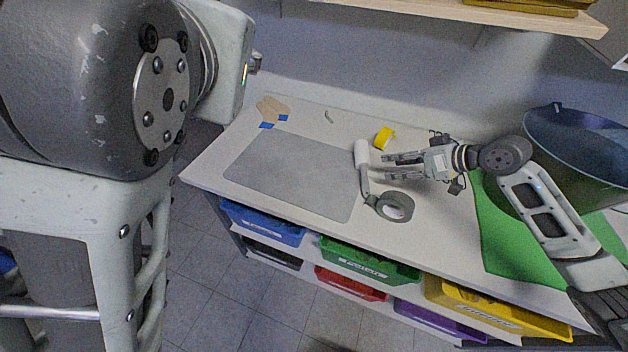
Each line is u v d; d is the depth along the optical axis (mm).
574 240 357
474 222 640
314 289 1329
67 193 72
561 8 391
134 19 56
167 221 132
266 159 772
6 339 105
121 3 53
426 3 431
